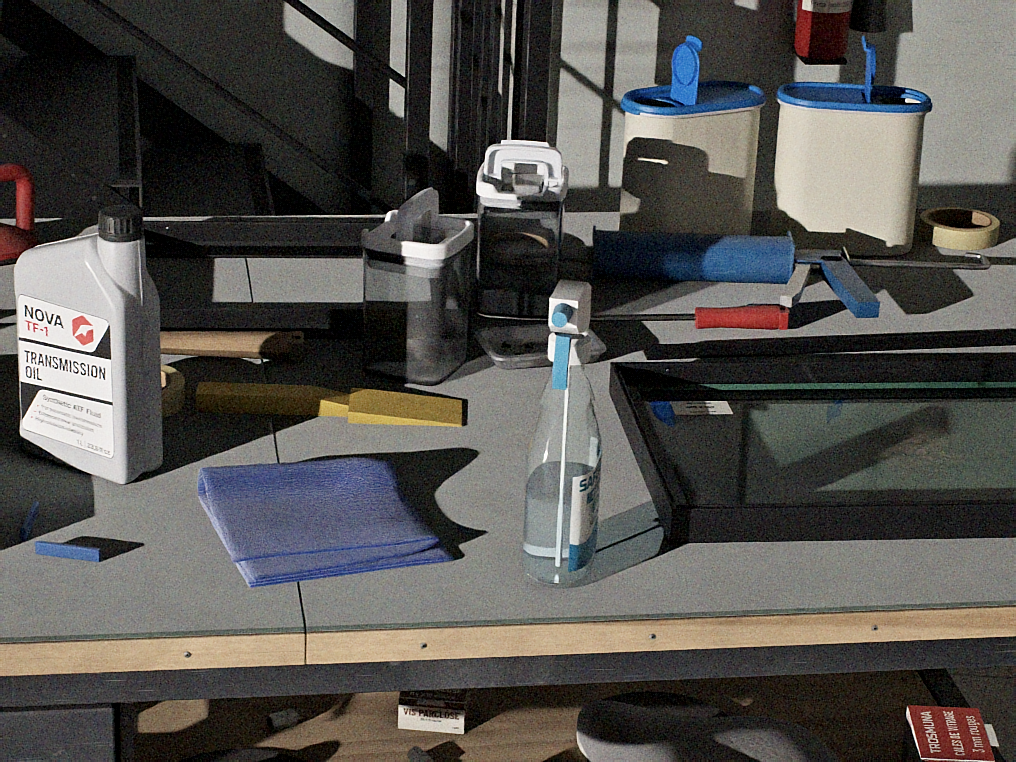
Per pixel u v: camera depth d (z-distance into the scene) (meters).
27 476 2.331
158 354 2.310
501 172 2.750
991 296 2.908
